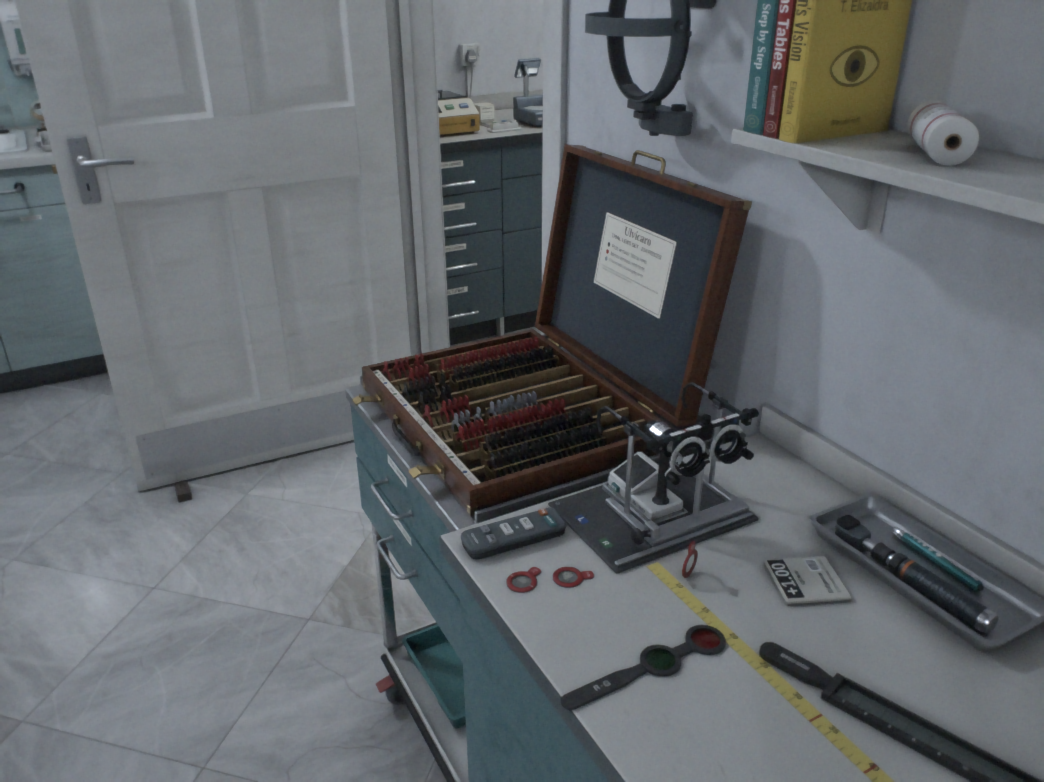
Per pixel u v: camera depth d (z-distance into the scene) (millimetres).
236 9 2229
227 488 2679
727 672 928
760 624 994
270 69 2328
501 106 3835
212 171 2365
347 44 2389
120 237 2328
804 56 945
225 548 2410
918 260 1069
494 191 3383
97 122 2194
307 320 2674
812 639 972
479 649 1177
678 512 1168
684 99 1388
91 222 2281
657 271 1411
